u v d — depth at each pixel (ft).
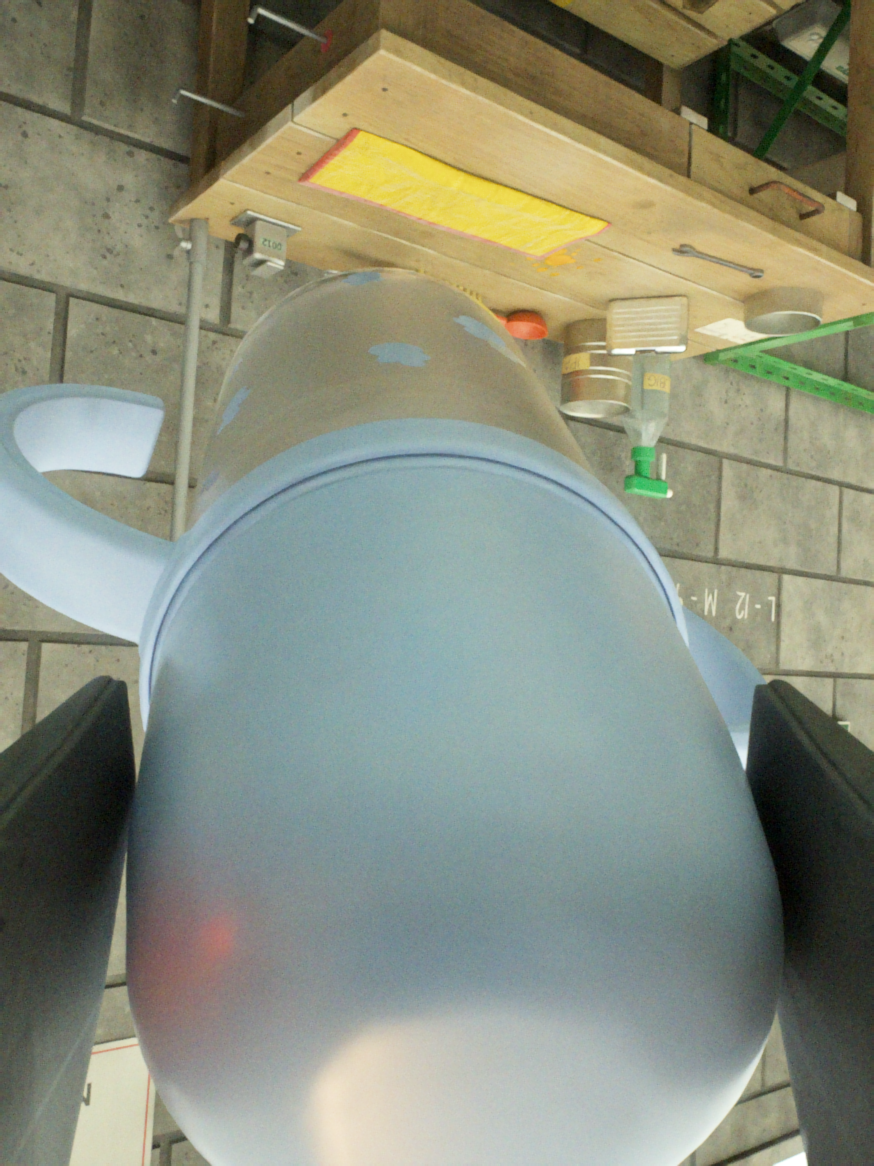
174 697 0.285
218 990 0.218
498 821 0.210
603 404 5.026
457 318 0.534
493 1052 0.221
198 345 4.082
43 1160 0.249
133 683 3.904
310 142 3.206
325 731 0.227
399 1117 0.228
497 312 4.732
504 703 0.227
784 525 6.455
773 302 4.225
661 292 4.350
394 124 3.064
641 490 5.062
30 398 0.426
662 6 4.807
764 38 6.225
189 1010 0.223
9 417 0.399
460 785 0.213
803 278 4.102
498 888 0.208
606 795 0.218
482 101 2.908
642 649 0.266
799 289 4.205
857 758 0.251
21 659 3.657
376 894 0.208
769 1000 0.243
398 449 0.333
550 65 3.223
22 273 3.688
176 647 0.314
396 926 0.208
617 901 0.213
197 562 0.345
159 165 3.994
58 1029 0.256
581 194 3.461
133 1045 3.877
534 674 0.237
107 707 0.287
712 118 6.070
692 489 5.916
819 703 6.656
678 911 0.219
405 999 0.212
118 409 0.473
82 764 0.267
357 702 0.231
